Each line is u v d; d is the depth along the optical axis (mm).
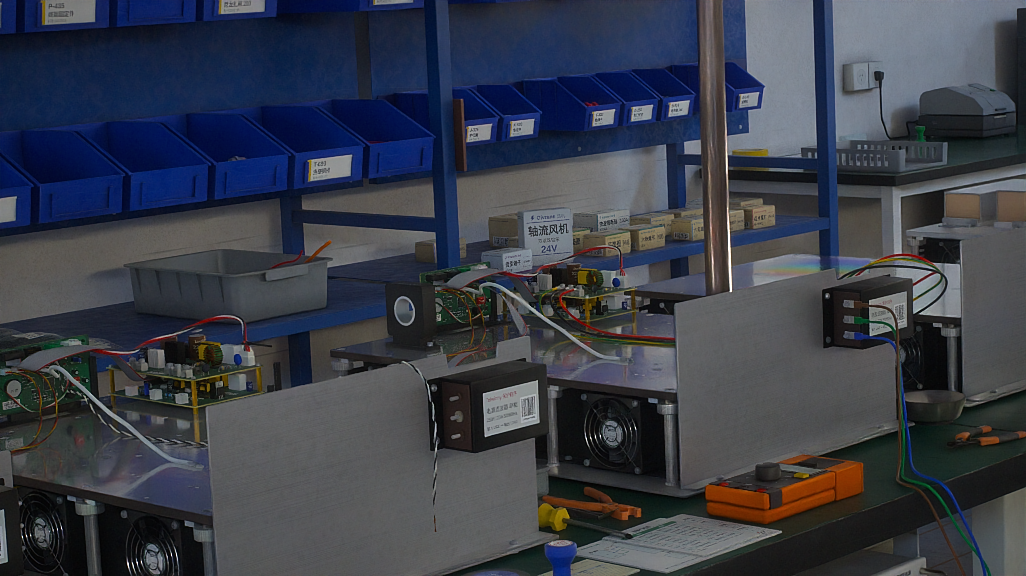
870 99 7442
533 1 5705
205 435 2534
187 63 4916
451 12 5495
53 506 2394
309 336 5585
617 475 2753
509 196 6209
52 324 4924
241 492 2172
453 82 5515
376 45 5321
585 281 3260
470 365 2391
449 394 2347
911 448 2872
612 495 2694
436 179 5151
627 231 5679
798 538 2478
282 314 4880
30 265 5080
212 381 2764
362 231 5816
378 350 3047
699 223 5873
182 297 4903
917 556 2751
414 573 2337
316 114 4934
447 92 5122
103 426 2612
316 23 5180
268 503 2197
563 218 5526
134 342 4628
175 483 2299
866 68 7343
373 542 2304
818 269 3626
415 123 5034
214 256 5202
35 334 4651
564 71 5806
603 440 2767
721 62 3211
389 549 2321
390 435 2312
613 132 5961
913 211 7669
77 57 4705
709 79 3210
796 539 2476
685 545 2433
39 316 5107
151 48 4842
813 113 7215
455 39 5511
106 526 2367
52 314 5132
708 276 3256
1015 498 3144
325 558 2257
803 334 2825
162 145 4632
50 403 2688
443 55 5106
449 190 5147
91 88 4735
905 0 7554
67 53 4686
